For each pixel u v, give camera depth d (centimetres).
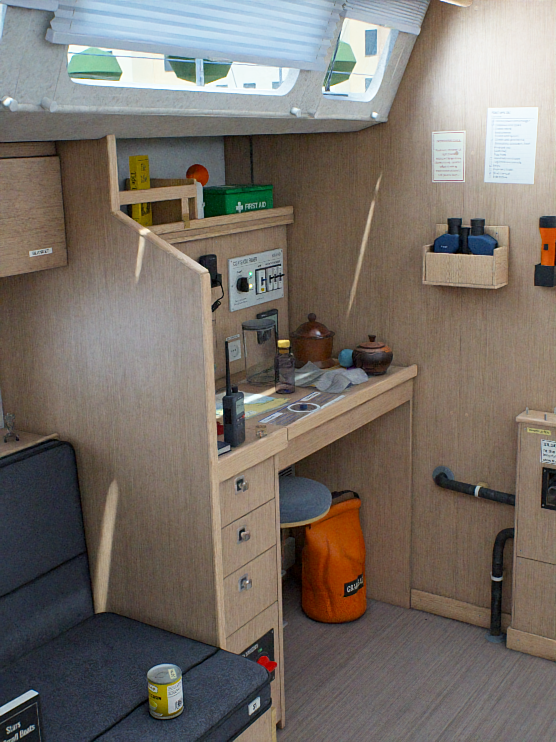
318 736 258.0
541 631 292.0
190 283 201.1
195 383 206.3
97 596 239.2
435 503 312.7
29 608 219.9
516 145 272.7
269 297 315.4
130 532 227.6
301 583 345.4
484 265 275.2
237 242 298.7
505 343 287.4
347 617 315.5
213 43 200.0
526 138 270.7
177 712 190.9
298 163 313.5
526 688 277.6
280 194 319.9
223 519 226.8
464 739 255.2
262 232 309.6
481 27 271.0
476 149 279.5
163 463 216.7
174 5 183.2
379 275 305.9
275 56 220.6
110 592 236.2
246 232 302.2
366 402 281.9
